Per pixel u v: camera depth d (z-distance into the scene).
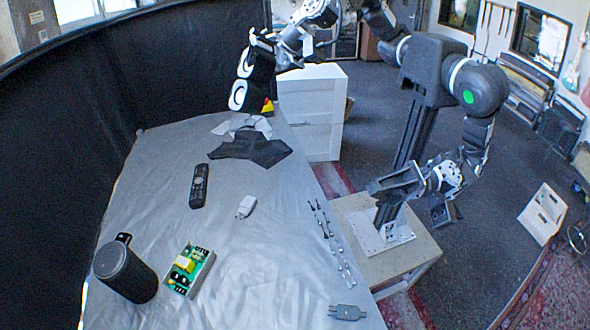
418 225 0.946
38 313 0.253
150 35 0.773
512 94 2.670
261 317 0.432
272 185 0.717
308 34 0.399
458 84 0.385
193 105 1.051
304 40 0.394
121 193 0.716
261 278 0.499
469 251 1.281
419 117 0.560
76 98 0.544
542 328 0.718
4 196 0.244
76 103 0.545
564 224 1.230
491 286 1.067
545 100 2.102
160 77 0.905
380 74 3.775
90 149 0.618
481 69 0.335
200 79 0.974
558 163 1.842
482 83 0.328
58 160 0.452
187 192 0.709
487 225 1.408
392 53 0.559
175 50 0.856
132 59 0.813
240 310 0.443
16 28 0.510
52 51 0.397
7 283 0.197
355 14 3.816
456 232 1.406
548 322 0.723
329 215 0.622
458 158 0.426
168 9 0.731
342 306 0.428
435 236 1.406
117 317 0.407
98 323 0.386
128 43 0.762
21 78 0.289
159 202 0.680
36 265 0.300
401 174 0.349
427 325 0.989
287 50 0.448
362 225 0.960
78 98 0.554
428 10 4.255
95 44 0.640
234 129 0.938
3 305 0.164
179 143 0.924
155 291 0.460
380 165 1.971
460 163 0.413
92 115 0.634
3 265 0.200
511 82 2.777
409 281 1.048
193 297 0.461
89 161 0.602
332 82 1.530
